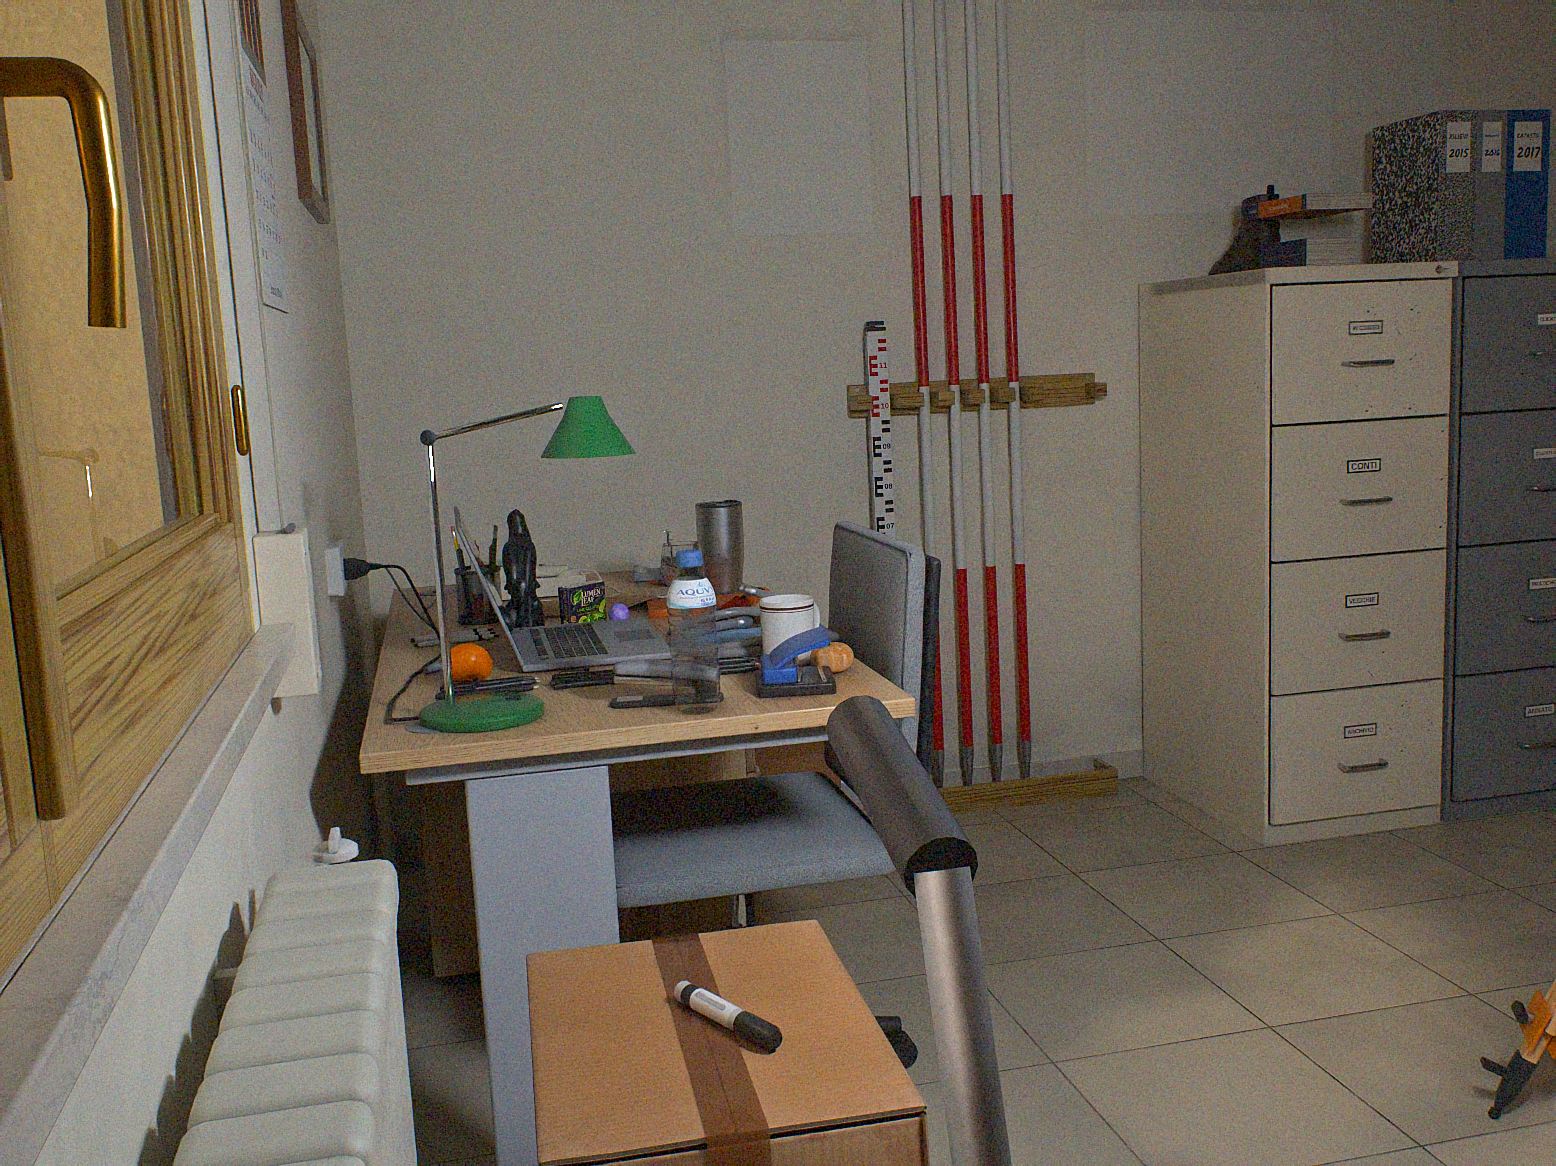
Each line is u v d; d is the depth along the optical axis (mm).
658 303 3515
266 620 1502
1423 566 3363
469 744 1773
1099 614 3895
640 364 3525
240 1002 946
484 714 1840
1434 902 3014
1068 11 3648
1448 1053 2385
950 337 3642
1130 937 2910
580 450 1830
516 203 3408
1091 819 3642
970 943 541
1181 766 3752
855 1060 1204
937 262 3660
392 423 3412
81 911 696
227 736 1030
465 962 2811
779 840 2167
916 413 3671
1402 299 3256
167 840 801
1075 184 3714
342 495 2821
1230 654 3469
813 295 3599
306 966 999
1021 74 3643
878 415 3621
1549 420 3387
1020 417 3767
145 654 917
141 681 899
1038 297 3733
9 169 683
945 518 3758
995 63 3624
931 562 2126
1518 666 3460
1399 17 3856
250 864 1307
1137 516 3881
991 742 3874
